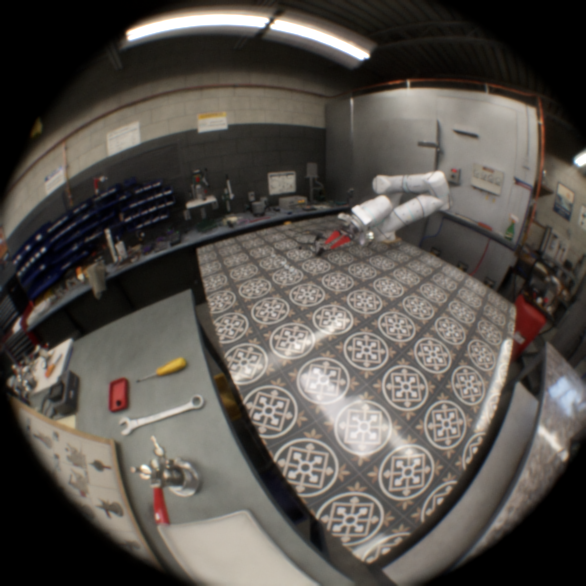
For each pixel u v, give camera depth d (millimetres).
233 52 891
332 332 588
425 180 668
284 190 2478
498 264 1131
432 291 746
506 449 403
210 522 129
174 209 1759
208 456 264
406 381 429
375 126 1541
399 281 812
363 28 621
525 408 549
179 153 1442
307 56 1293
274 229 1397
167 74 707
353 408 387
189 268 1780
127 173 1167
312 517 422
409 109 1172
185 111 1177
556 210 938
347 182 2404
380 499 196
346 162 2249
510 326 515
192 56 686
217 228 1801
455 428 288
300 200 2288
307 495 222
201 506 159
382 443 306
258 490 218
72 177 653
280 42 991
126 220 1316
